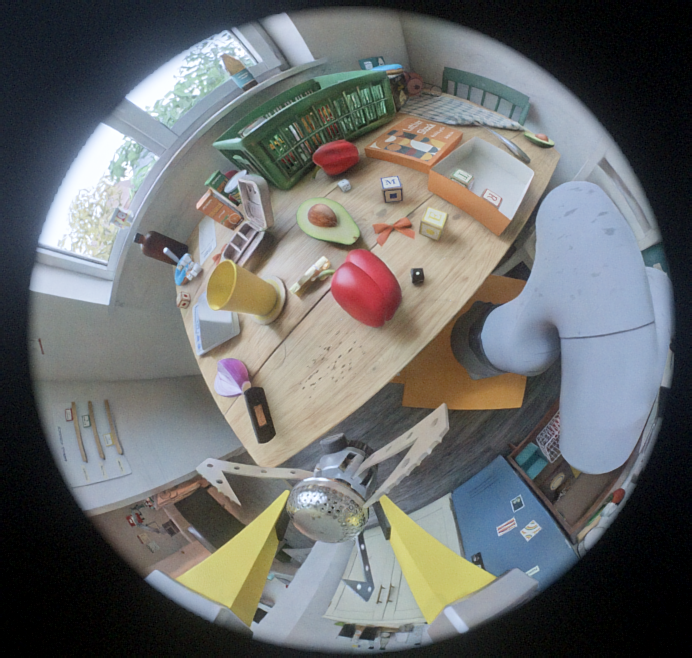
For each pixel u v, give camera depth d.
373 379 0.243
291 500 0.050
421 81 0.169
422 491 0.819
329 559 0.532
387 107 0.223
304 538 0.979
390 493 0.870
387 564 0.411
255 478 1.143
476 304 0.363
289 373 0.277
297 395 0.270
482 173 0.210
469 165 0.217
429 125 0.222
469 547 0.278
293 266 0.291
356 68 0.191
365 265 0.189
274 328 0.290
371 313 0.186
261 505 1.119
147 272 0.390
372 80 0.133
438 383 0.383
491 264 0.209
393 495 0.863
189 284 0.393
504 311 0.187
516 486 0.401
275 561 0.908
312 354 0.269
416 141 0.227
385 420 0.933
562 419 0.071
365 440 0.950
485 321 0.243
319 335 0.268
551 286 0.085
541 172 0.162
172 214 0.344
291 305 0.285
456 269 0.224
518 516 0.250
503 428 0.738
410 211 0.247
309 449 1.033
